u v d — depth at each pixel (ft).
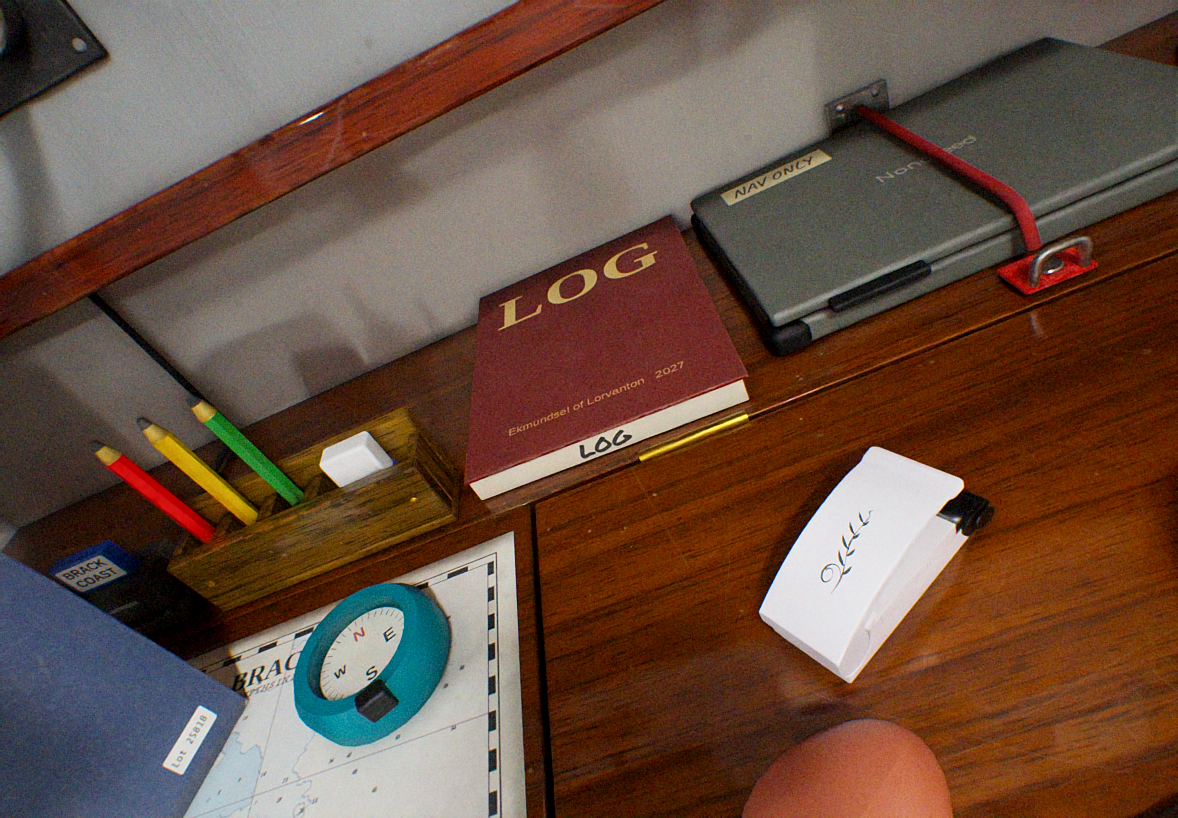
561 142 1.791
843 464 1.141
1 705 0.962
